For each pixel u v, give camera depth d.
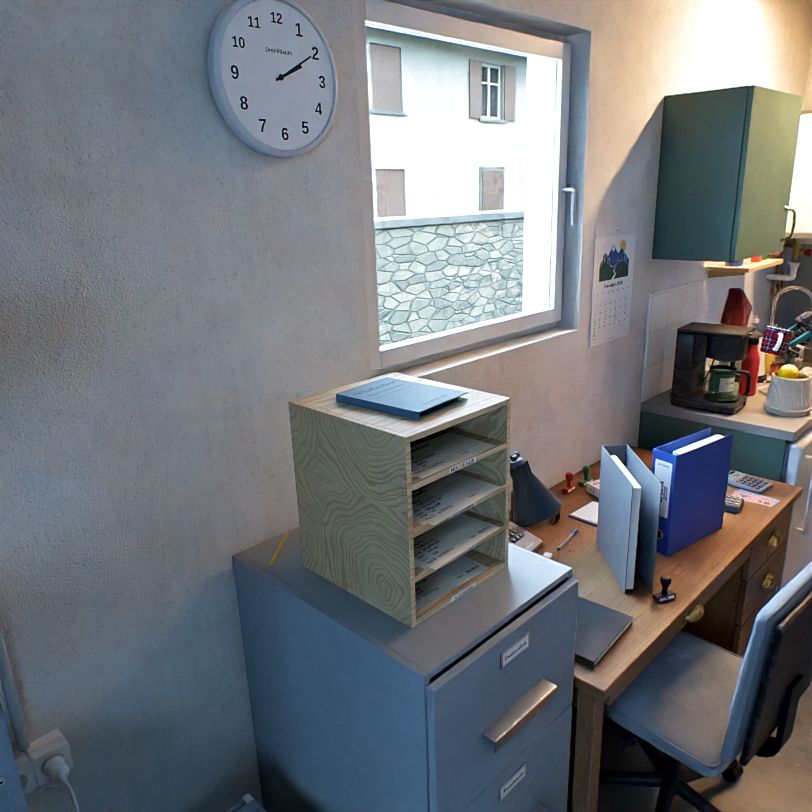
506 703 1.288
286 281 1.489
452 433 1.397
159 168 1.244
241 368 1.450
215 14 1.264
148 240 1.255
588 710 1.531
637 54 2.343
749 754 1.560
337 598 1.336
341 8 1.456
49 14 1.074
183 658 1.485
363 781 1.334
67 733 1.326
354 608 1.302
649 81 2.435
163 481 1.370
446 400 1.263
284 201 1.447
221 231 1.356
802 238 3.346
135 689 1.415
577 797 1.621
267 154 1.377
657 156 2.584
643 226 2.611
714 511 2.081
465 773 1.229
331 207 1.538
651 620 1.692
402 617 1.249
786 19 3.235
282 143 1.382
